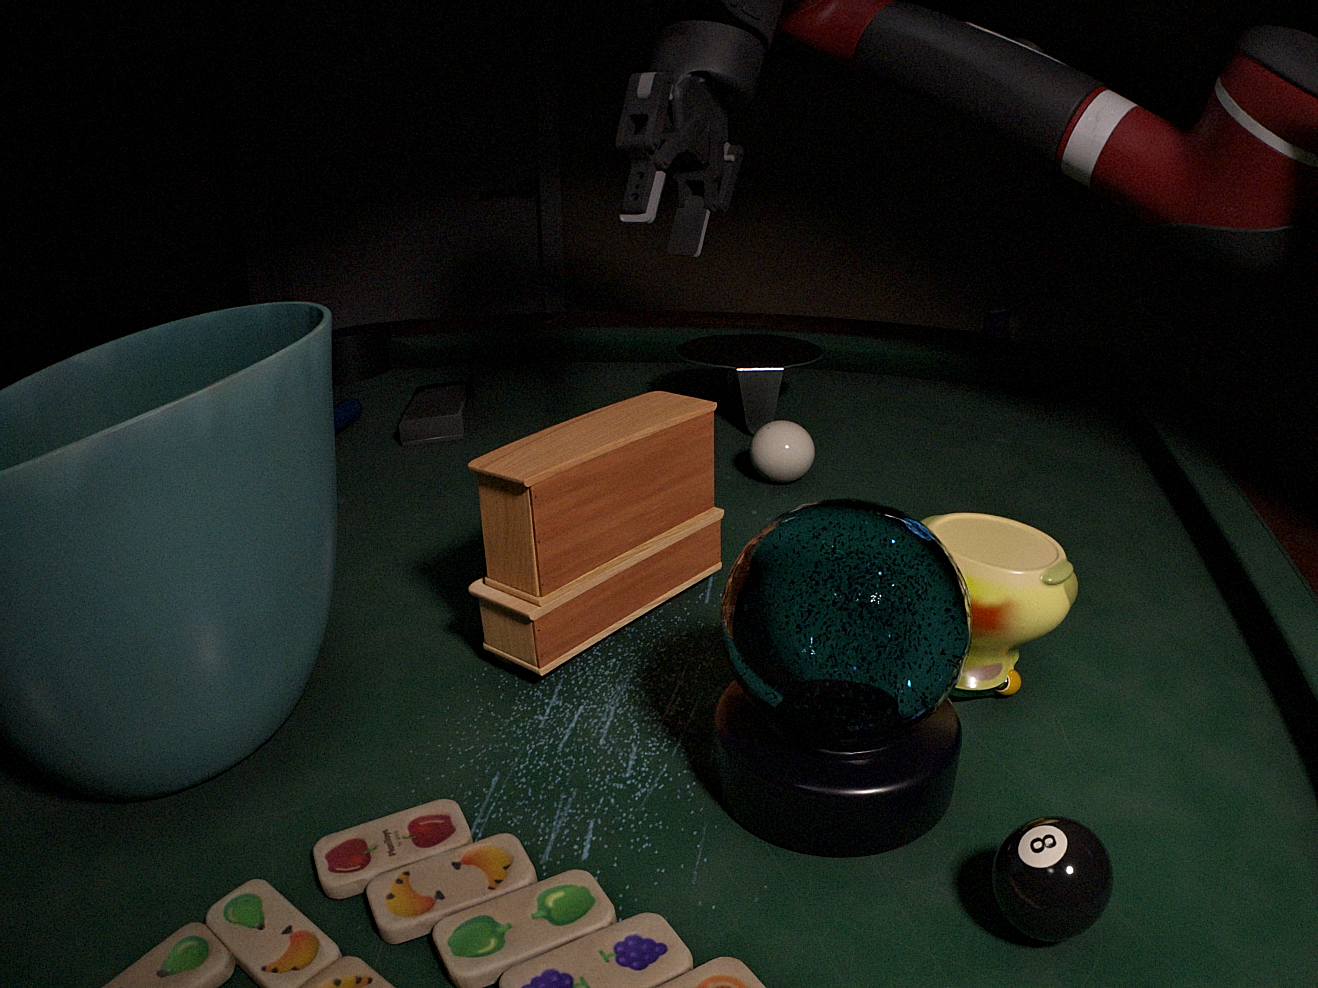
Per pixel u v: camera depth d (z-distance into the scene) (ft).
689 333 3.701
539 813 1.658
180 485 1.242
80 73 5.940
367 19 6.073
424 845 1.550
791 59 6.000
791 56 5.981
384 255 7.769
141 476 1.179
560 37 6.026
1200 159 1.603
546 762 1.764
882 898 1.510
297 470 1.470
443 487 2.785
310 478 1.526
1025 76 1.741
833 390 3.504
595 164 6.827
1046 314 7.129
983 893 1.516
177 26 5.731
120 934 1.417
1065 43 5.463
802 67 6.038
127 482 1.167
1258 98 1.321
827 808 1.506
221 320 1.751
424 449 3.067
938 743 1.576
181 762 1.587
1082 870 1.317
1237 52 1.314
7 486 1.048
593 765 1.757
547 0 5.747
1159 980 1.370
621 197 7.013
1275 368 6.911
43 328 7.779
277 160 7.086
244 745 1.704
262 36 6.078
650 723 1.852
